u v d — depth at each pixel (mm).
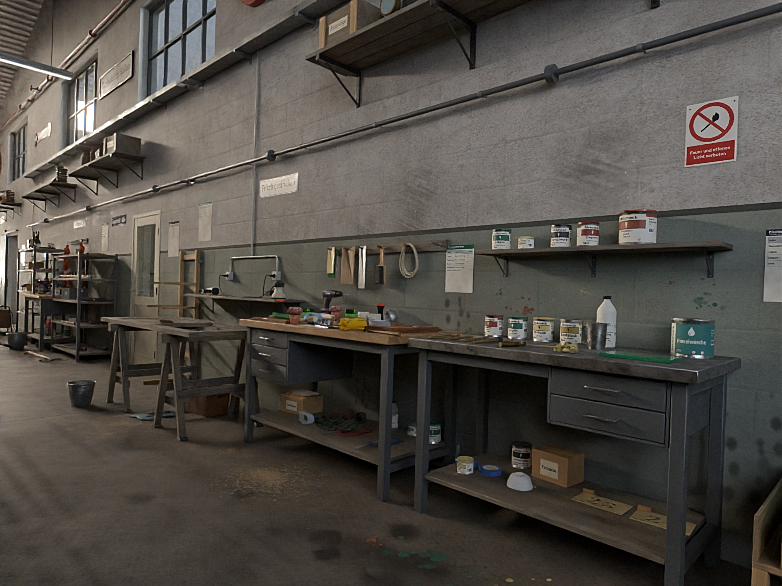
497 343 2486
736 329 2227
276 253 4700
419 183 3508
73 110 10109
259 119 4939
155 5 7057
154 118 6722
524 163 2954
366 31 3333
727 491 2241
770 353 2143
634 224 2359
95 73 8870
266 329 3571
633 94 2542
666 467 2411
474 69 3207
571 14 2772
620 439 2558
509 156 3023
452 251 3299
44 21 10947
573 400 2070
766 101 2167
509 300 3008
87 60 8910
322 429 3393
